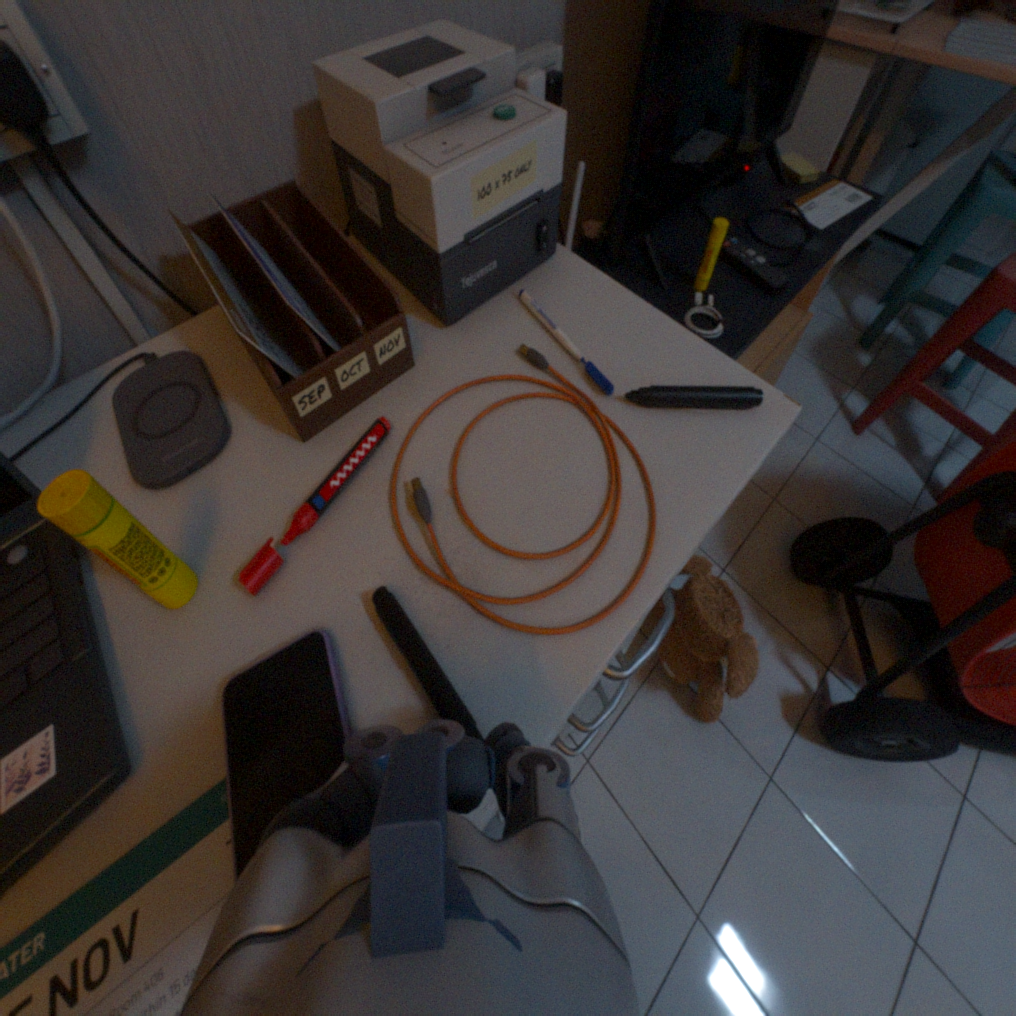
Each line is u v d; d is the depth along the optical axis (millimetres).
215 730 265
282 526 337
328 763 242
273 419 395
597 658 279
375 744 149
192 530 337
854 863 832
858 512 1220
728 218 944
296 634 293
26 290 401
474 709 266
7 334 406
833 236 895
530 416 387
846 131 1451
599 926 96
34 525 323
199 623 299
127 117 391
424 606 300
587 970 87
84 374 434
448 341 442
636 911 807
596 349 430
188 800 246
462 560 317
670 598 426
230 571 319
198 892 224
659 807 886
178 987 206
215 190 461
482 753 153
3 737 250
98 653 281
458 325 455
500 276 463
